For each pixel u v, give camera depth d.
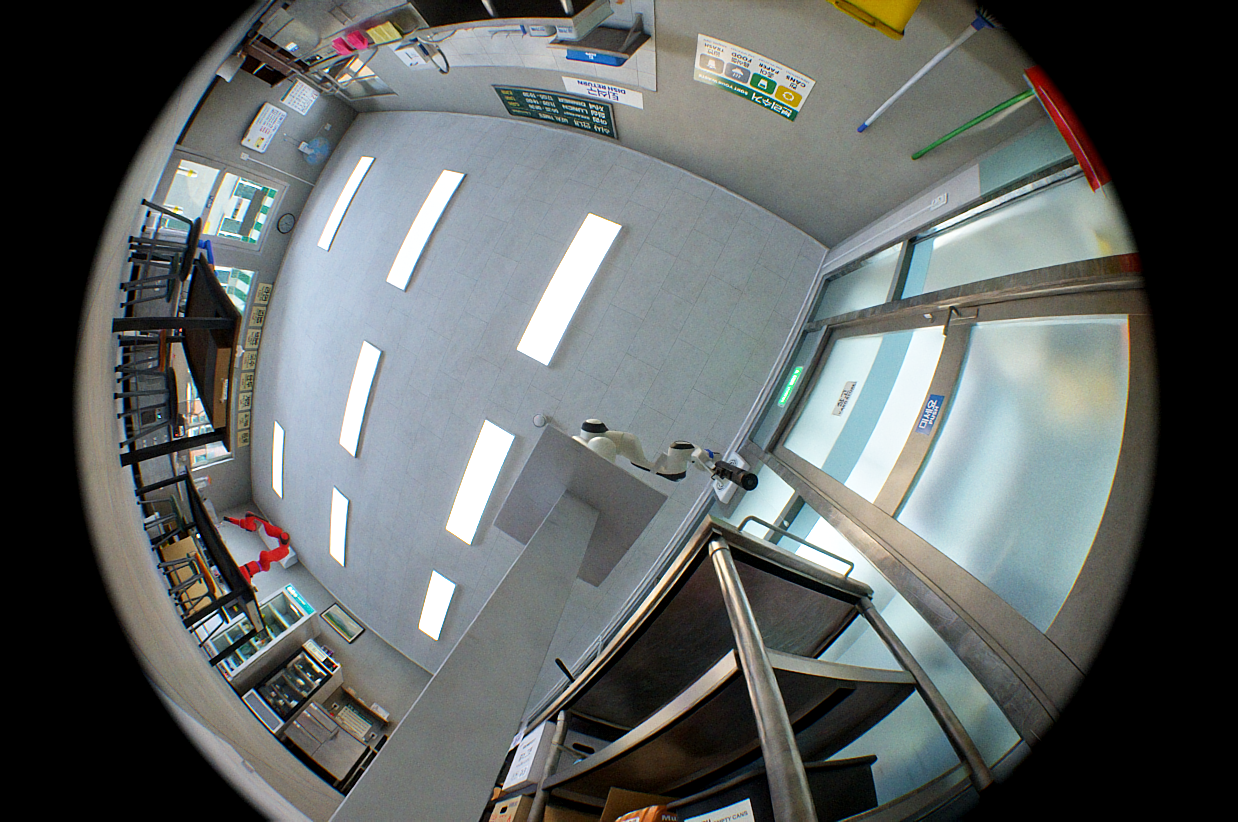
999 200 0.483
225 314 0.748
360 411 2.935
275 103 1.152
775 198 2.089
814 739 0.398
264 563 1.432
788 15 0.543
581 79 1.575
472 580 3.050
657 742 0.425
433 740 0.154
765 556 0.700
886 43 0.390
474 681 0.242
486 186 2.545
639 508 0.775
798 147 1.420
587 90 1.693
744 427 2.548
